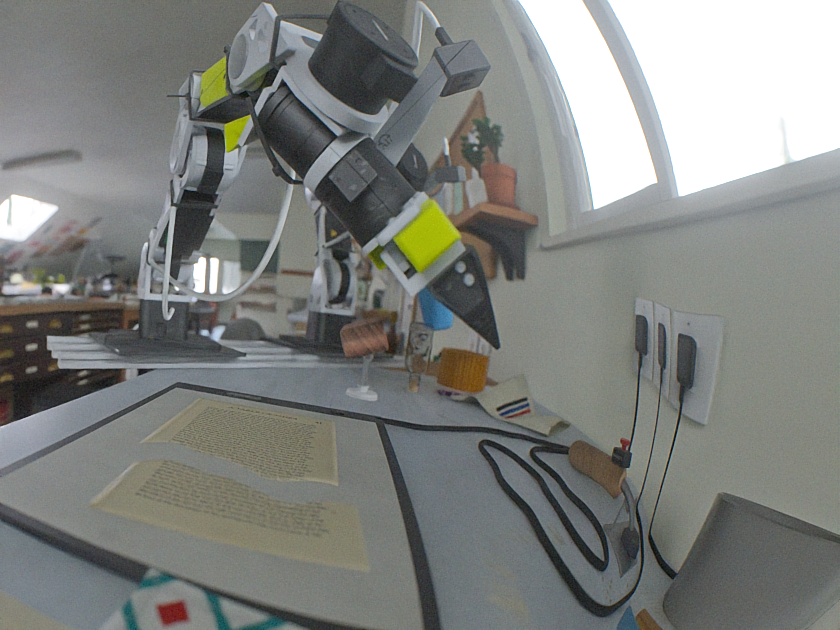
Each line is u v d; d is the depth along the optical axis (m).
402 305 1.939
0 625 0.124
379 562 0.150
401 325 1.951
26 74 2.607
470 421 0.375
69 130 3.826
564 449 0.238
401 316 1.949
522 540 0.146
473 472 0.244
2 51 2.248
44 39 2.128
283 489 0.224
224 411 0.373
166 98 2.971
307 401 0.445
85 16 1.879
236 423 0.340
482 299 0.159
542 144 0.392
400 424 0.346
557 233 0.418
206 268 11.105
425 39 1.046
